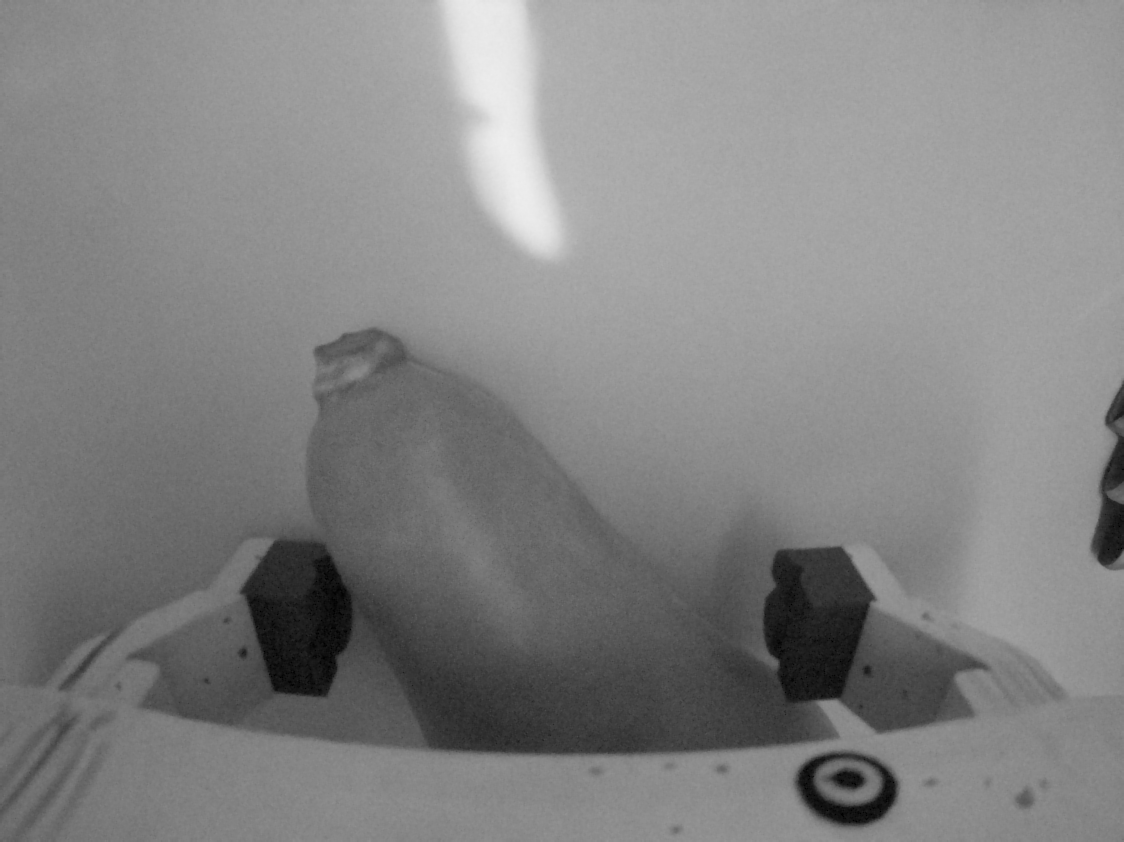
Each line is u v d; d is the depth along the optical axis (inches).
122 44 2.98
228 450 4.05
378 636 3.36
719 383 4.33
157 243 3.48
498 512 3.10
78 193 3.26
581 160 3.68
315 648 3.41
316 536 4.37
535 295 3.95
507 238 3.80
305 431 4.08
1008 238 4.19
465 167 3.61
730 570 4.94
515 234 3.80
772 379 4.37
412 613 3.08
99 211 3.33
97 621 4.41
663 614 3.44
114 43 2.97
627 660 3.13
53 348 3.59
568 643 3.05
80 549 4.16
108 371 3.72
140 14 2.93
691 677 3.26
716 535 4.79
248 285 3.68
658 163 3.74
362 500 3.06
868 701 3.23
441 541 3.02
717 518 4.74
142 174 3.30
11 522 3.99
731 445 4.52
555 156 3.65
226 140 3.33
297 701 4.92
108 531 4.14
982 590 5.56
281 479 4.18
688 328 4.16
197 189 3.41
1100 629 6.34
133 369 3.75
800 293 4.16
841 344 4.34
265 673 3.35
